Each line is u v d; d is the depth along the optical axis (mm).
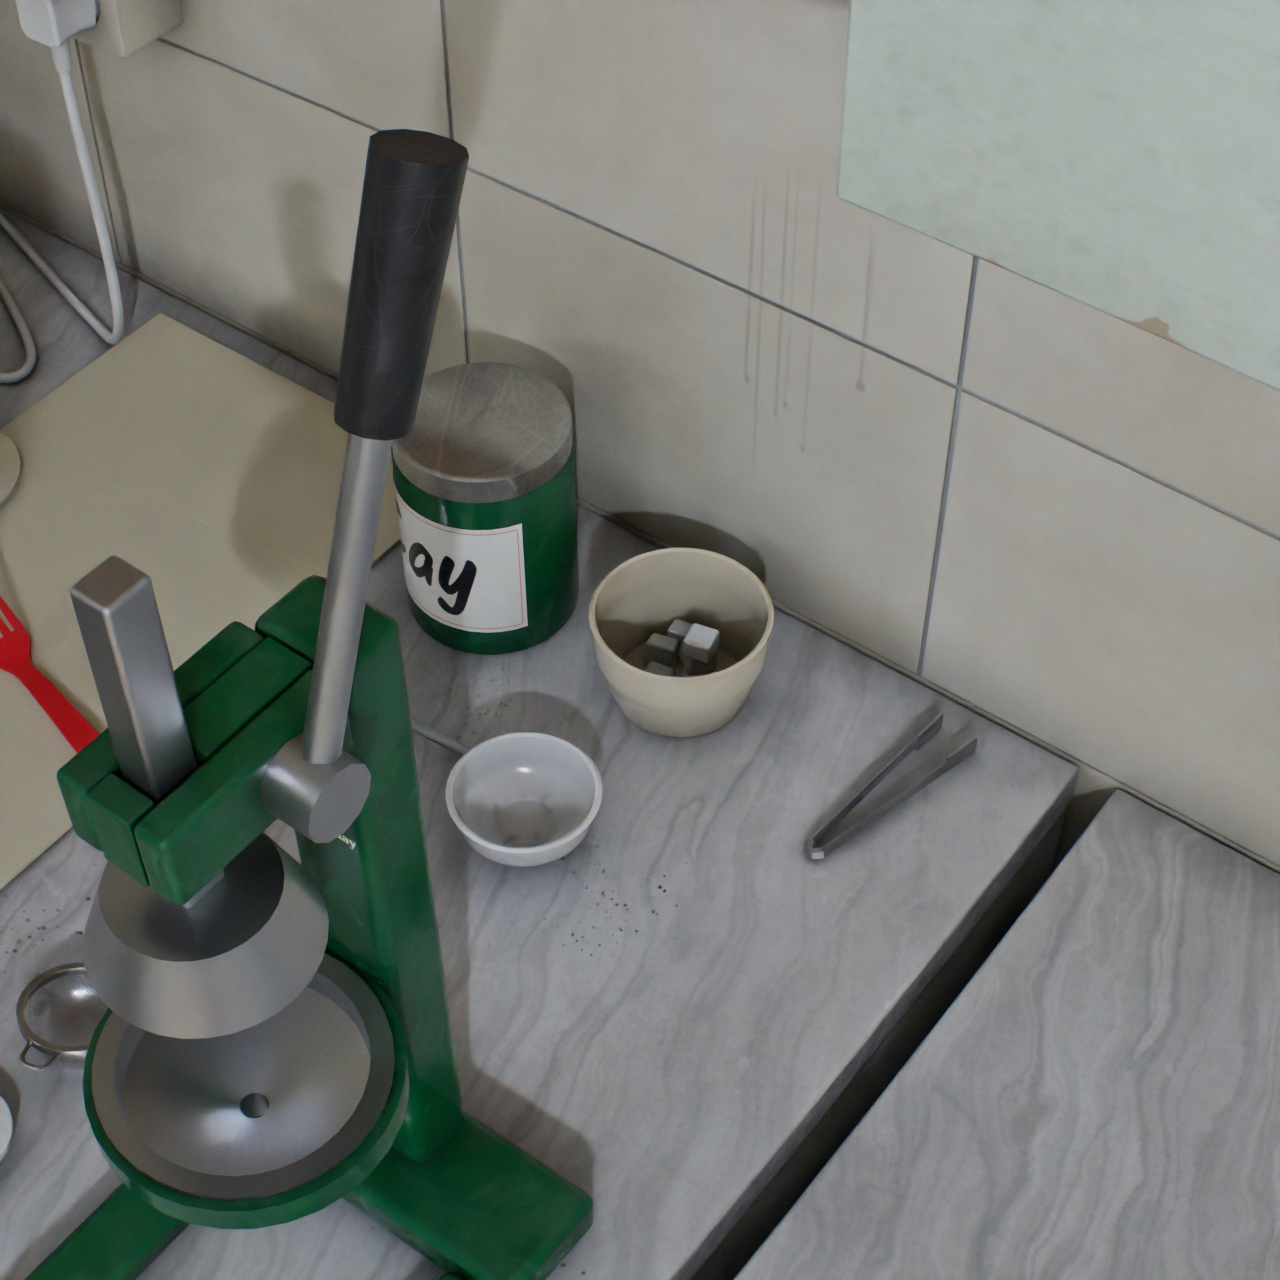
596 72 983
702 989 986
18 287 1347
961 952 1048
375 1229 903
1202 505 916
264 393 1266
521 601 1099
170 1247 896
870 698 1105
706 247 1011
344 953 787
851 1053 962
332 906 766
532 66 1007
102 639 574
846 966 993
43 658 1124
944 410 980
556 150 1034
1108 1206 905
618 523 1195
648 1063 959
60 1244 875
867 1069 1001
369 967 780
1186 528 930
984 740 1085
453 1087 872
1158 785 1047
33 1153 927
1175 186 419
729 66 928
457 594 1093
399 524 1099
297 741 637
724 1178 919
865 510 1058
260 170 1198
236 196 1229
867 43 446
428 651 1129
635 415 1126
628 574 1095
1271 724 971
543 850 1001
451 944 1004
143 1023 668
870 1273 887
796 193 952
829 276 972
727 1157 926
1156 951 996
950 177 455
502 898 1021
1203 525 923
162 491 1210
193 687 648
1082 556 983
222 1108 775
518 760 1055
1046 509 979
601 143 1011
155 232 1309
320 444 1235
